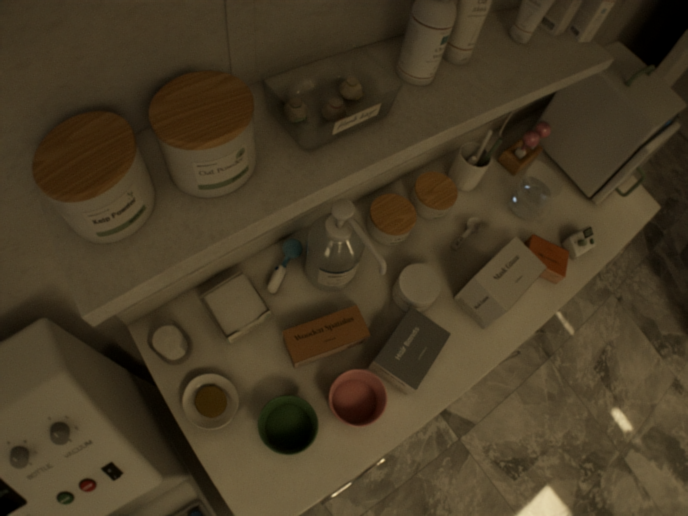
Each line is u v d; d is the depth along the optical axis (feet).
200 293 2.921
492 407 5.784
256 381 2.715
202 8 1.344
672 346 6.604
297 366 2.755
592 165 3.542
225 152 1.337
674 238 7.742
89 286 1.317
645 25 4.249
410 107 1.861
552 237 3.540
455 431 5.578
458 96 1.945
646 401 6.085
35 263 1.792
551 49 2.292
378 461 2.926
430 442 5.476
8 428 1.535
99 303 1.298
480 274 2.823
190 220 1.474
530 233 3.523
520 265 2.898
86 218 1.227
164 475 2.120
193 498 2.608
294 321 2.927
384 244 3.266
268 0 1.482
